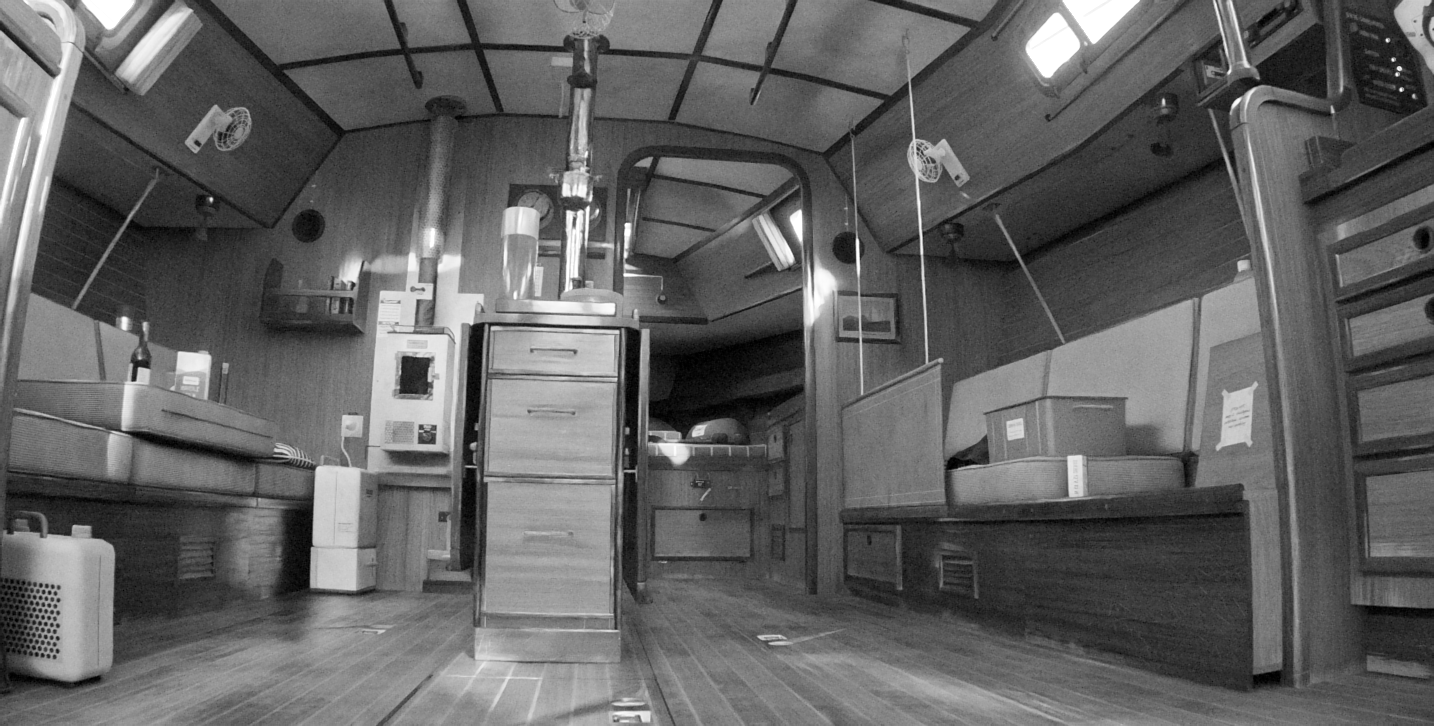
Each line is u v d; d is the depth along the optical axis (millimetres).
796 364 5253
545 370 1750
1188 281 2582
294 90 2934
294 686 1242
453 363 3189
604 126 3526
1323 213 1271
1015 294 3582
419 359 3184
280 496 2550
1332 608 1161
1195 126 2315
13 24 872
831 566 3315
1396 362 1111
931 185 3178
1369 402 1152
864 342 3506
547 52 2997
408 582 3049
